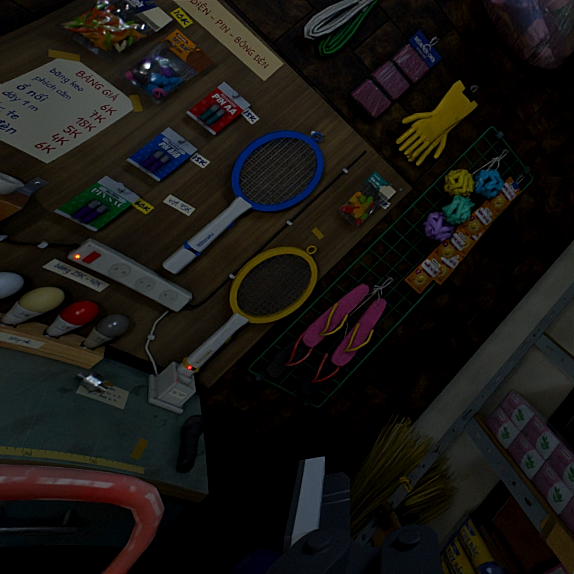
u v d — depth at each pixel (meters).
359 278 1.820
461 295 2.079
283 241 1.624
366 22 1.607
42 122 1.270
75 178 1.323
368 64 1.641
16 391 1.226
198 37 1.371
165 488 1.264
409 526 0.124
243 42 1.426
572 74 2.084
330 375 1.770
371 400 1.982
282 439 1.829
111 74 1.303
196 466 1.365
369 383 1.958
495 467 1.402
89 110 1.300
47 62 1.249
